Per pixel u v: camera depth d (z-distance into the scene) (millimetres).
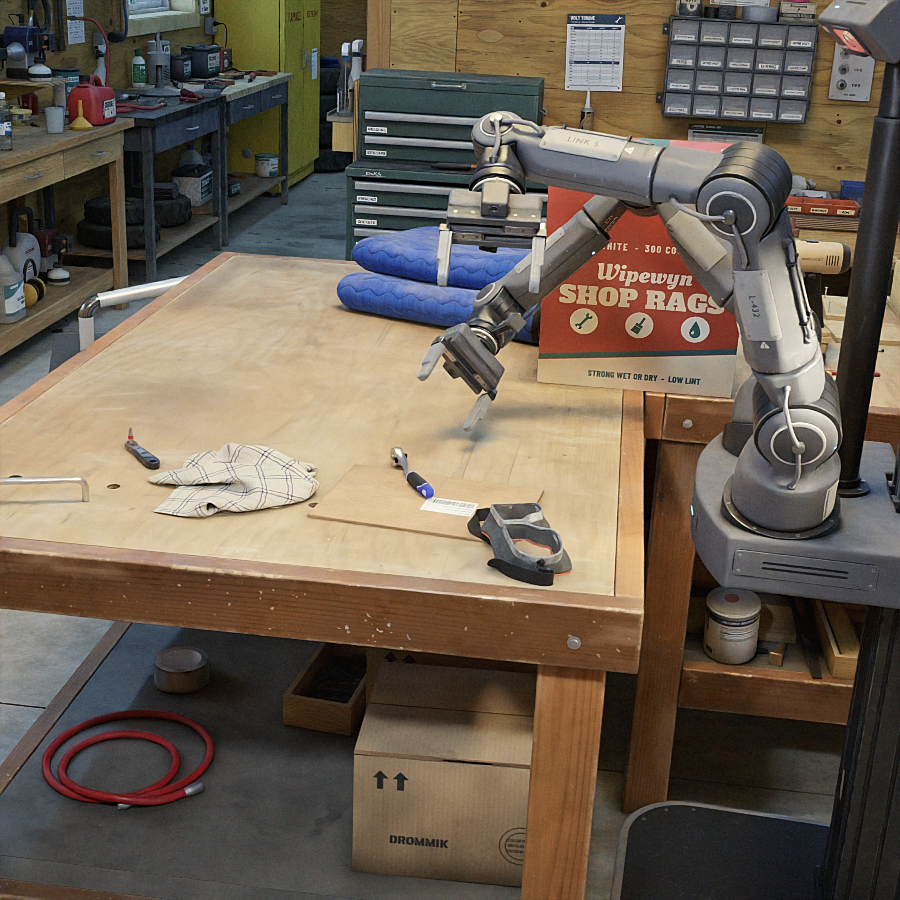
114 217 6369
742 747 3124
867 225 1839
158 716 2464
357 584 1704
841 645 2788
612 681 3382
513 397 2448
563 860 1848
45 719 2446
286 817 2207
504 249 3019
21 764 2311
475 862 2058
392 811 2040
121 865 2075
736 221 1540
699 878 2276
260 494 1901
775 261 1578
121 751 2364
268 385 2450
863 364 1898
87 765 2320
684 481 2592
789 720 3245
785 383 1674
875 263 1848
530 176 1662
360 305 2936
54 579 1757
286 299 3047
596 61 5132
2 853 2089
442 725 2081
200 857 2101
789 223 1580
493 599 1685
